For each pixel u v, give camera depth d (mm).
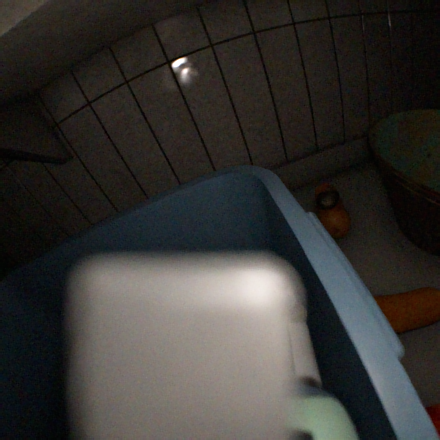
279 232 202
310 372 78
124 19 189
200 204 265
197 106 367
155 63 304
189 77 332
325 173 499
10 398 201
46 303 320
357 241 355
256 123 409
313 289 140
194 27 281
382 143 328
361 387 87
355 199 426
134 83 316
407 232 305
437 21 299
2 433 162
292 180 493
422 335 214
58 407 261
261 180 214
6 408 187
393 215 364
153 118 361
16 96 214
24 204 384
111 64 286
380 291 280
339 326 105
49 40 136
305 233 149
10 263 462
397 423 58
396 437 56
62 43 160
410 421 57
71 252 272
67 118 318
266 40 313
